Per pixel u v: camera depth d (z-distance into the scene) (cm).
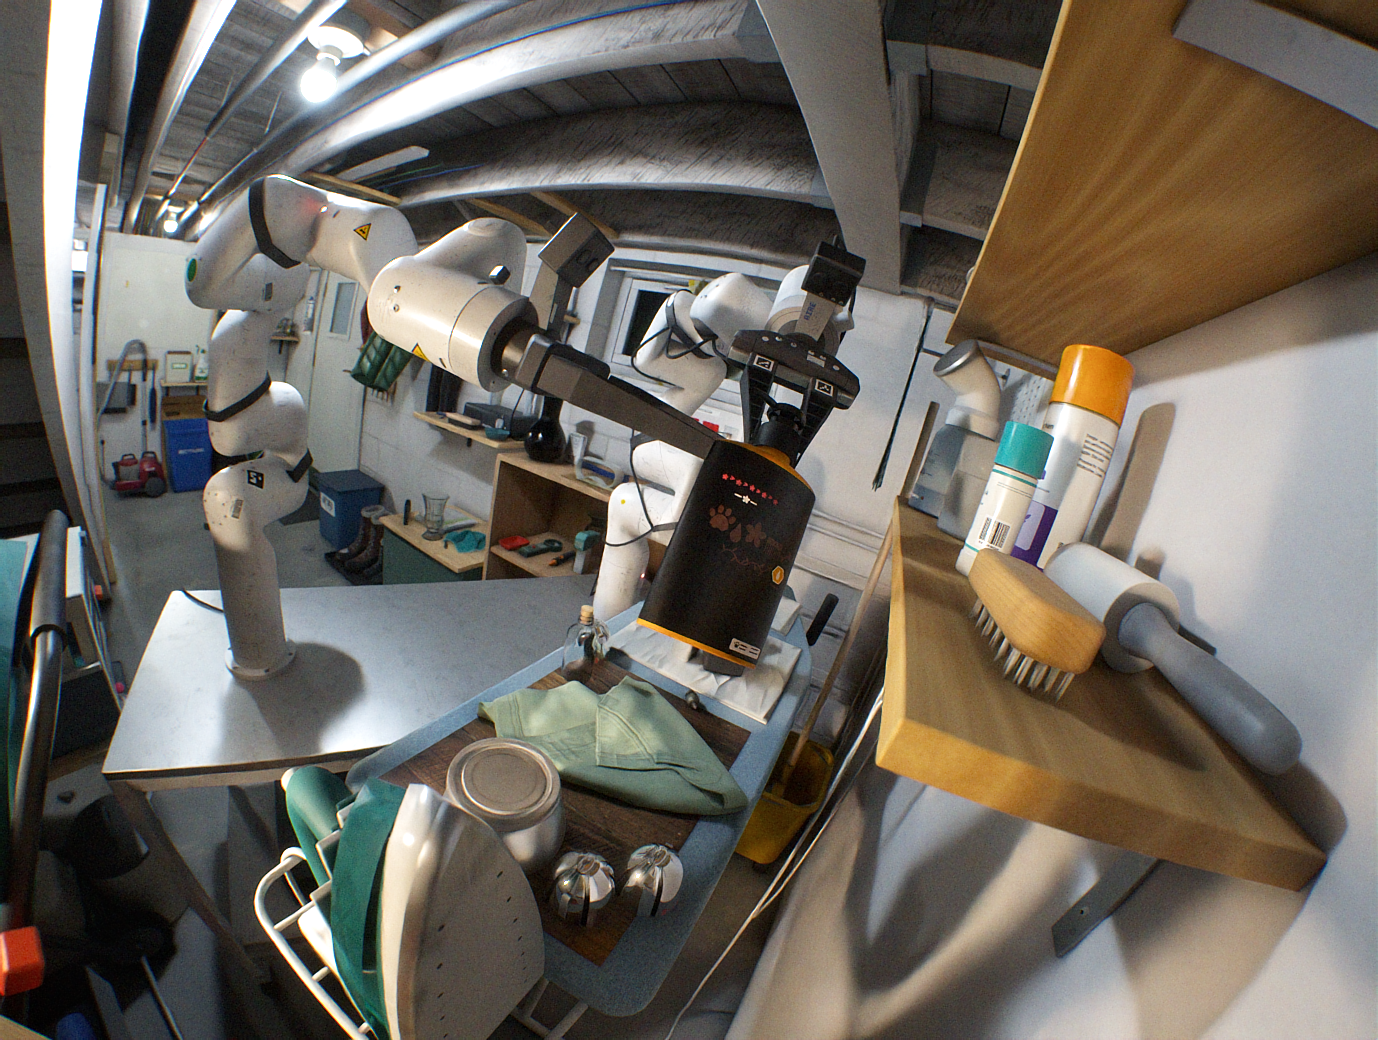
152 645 43.2
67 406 41.3
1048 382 62.7
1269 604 12.8
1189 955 8.6
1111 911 14.6
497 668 75.3
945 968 25.8
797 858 126.1
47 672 13.0
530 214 158.0
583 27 45.4
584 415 174.7
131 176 94.5
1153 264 19.8
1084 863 19.1
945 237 107.4
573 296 164.8
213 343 36.6
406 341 29.6
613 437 171.3
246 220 26.3
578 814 37.7
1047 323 39.1
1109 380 26.8
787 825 111.5
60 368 33.1
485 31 51.8
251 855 57.4
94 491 80.1
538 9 47.5
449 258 29.9
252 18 38.0
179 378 195.2
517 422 168.4
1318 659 9.0
